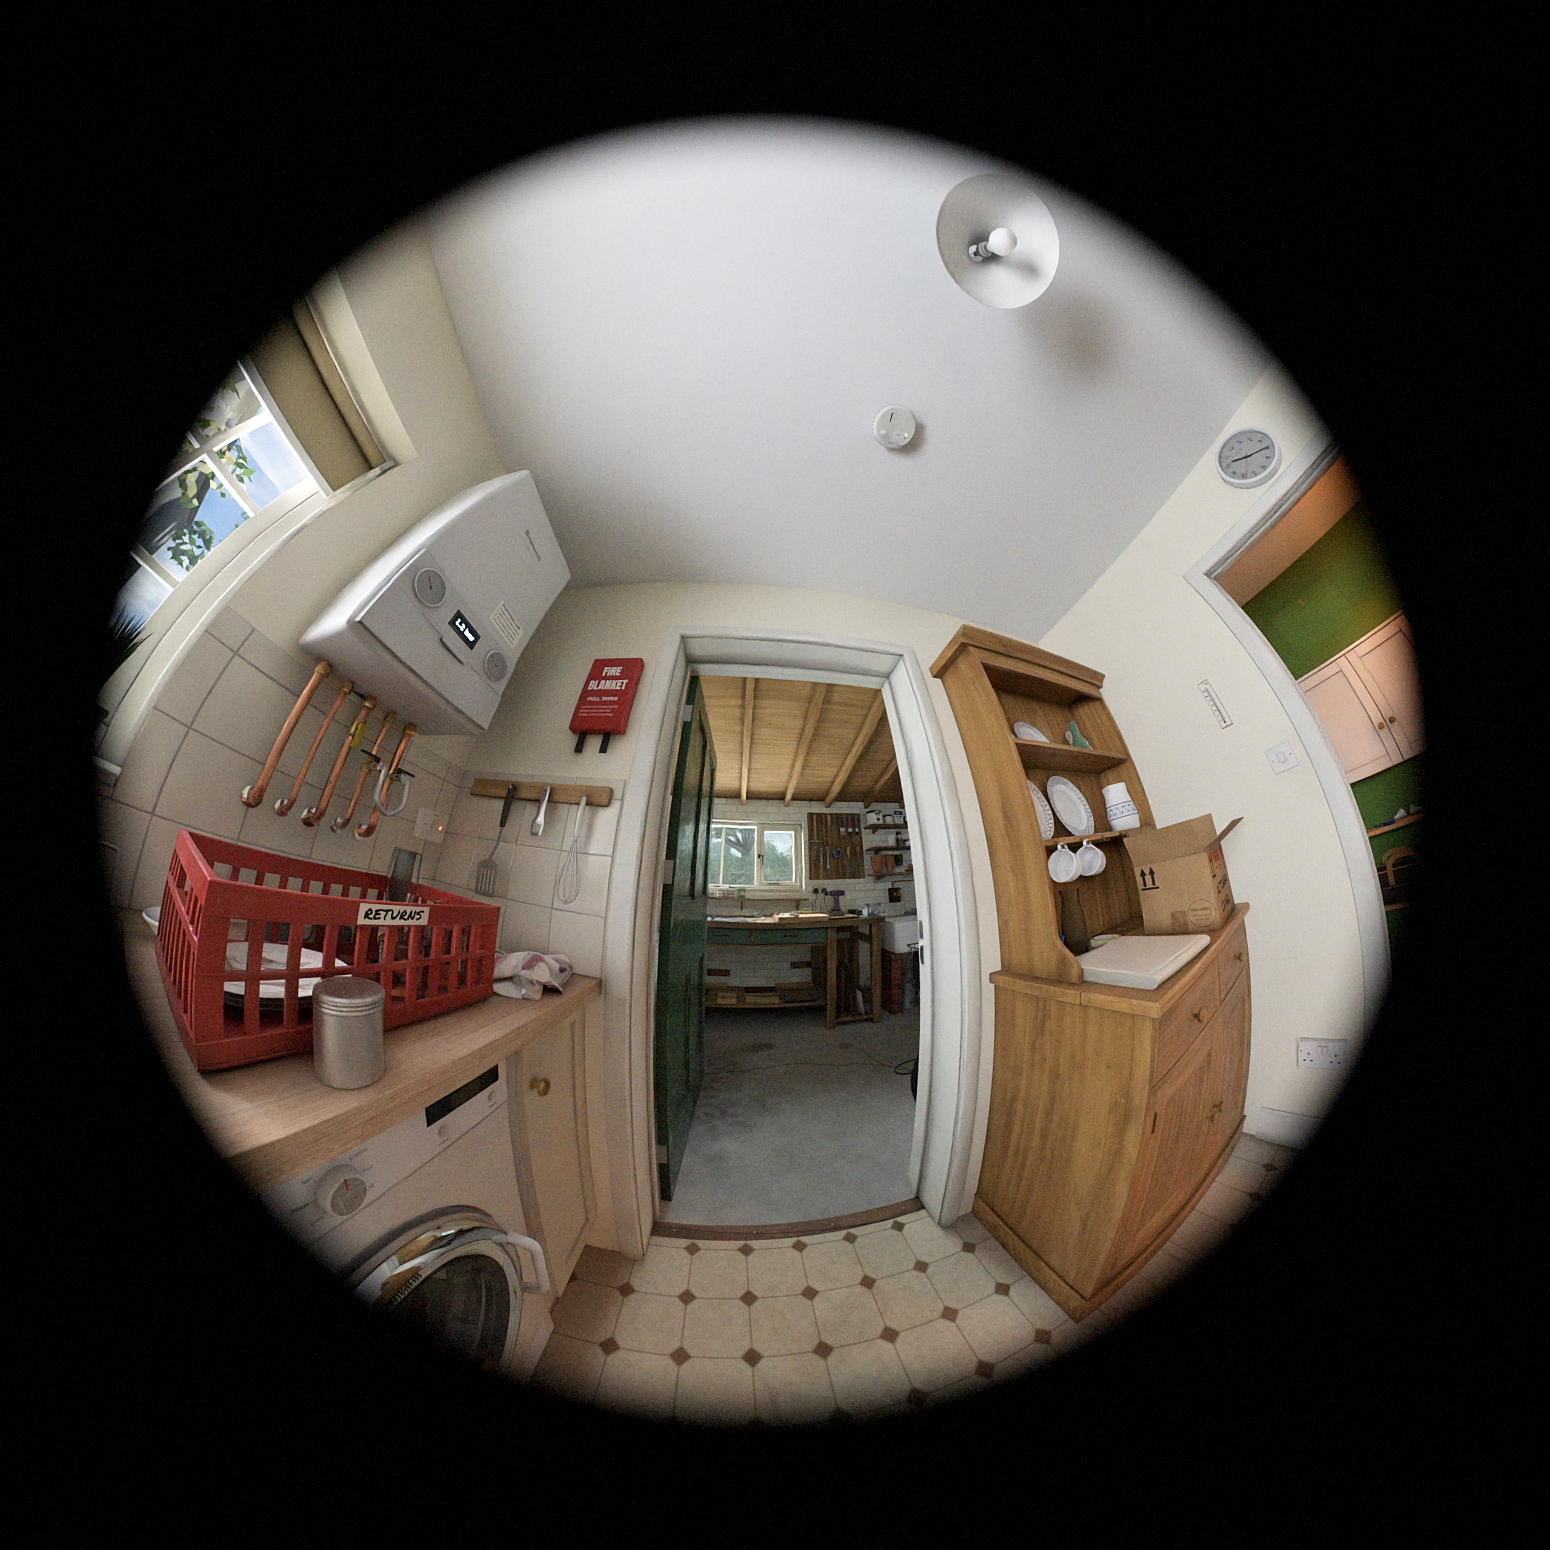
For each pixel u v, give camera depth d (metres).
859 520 0.865
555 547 0.700
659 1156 0.477
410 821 0.516
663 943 0.776
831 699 1.955
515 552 0.545
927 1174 0.391
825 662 1.098
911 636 1.102
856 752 2.297
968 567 0.963
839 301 0.238
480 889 0.553
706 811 1.599
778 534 0.945
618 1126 0.388
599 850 0.673
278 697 0.172
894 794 3.033
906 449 0.601
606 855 0.672
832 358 0.385
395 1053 0.118
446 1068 0.143
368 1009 0.101
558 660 0.922
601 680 0.842
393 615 0.275
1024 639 1.248
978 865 0.726
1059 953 0.441
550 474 0.637
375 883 0.296
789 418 0.559
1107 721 0.838
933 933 0.750
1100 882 0.697
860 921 2.105
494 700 0.574
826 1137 0.720
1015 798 0.656
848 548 0.980
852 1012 1.847
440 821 0.595
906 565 1.015
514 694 0.852
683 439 0.613
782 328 0.318
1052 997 0.393
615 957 0.567
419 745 0.544
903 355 0.343
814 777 2.754
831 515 0.860
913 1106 0.825
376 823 0.386
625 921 0.602
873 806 3.126
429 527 0.324
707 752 1.500
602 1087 0.440
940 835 0.788
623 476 0.702
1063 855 0.552
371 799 0.401
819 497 0.800
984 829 0.768
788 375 0.440
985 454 0.544
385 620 0.263
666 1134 0.517
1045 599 0.998
